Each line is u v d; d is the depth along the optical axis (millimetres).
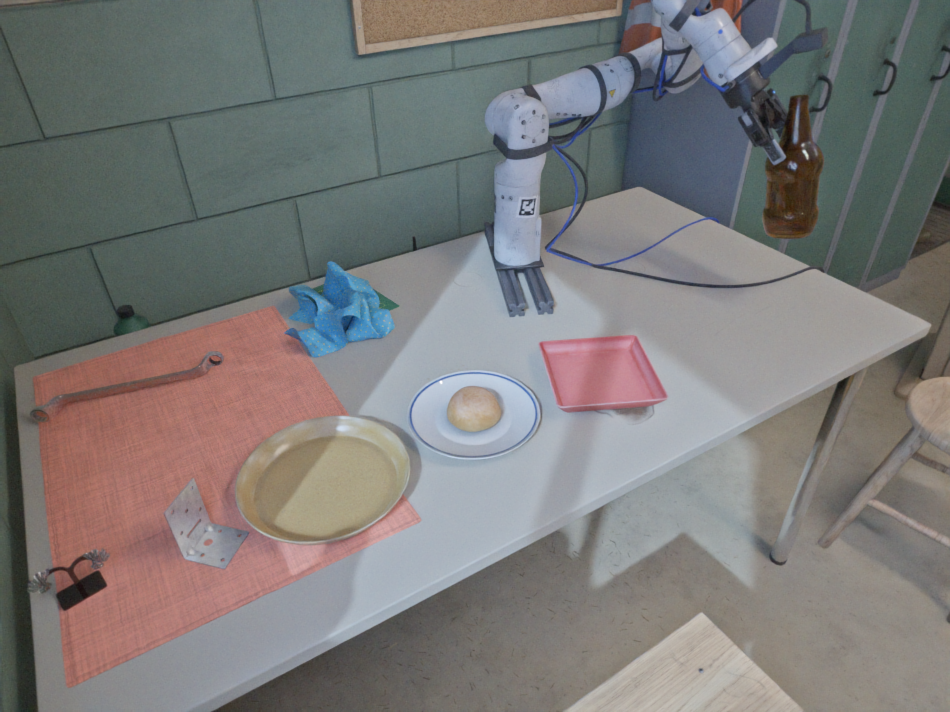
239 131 1607
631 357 1175
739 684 1008
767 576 1674
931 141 2372
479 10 1746
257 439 1038
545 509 916
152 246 1638
